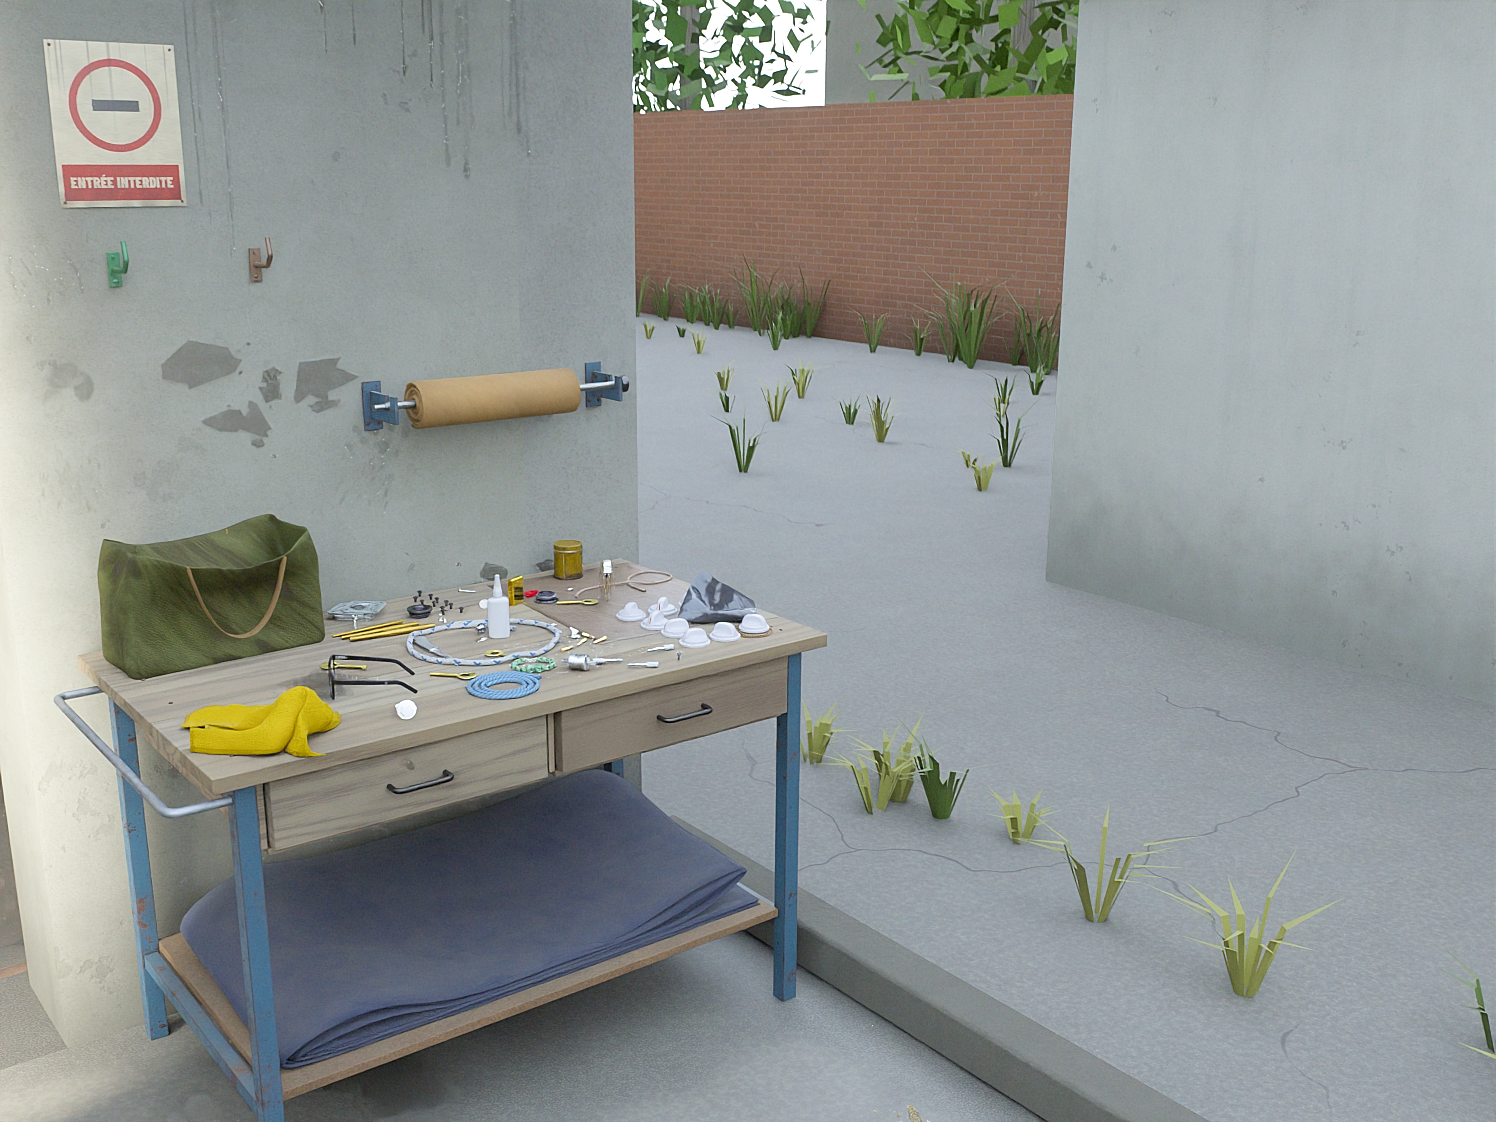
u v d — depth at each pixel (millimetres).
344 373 2999
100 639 2817
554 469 3354
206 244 2784
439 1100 2789
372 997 2624
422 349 3097
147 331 2752
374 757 2395
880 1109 2771
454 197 3069
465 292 3129
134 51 2634
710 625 2988
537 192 3183
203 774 2251
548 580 3300
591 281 3311
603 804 3261
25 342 2628
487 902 3010
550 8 3111
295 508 3000
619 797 3293
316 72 2842
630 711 2694
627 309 3384
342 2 2844
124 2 2610
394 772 2423
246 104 2775
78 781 2847
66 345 2671
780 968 3115
